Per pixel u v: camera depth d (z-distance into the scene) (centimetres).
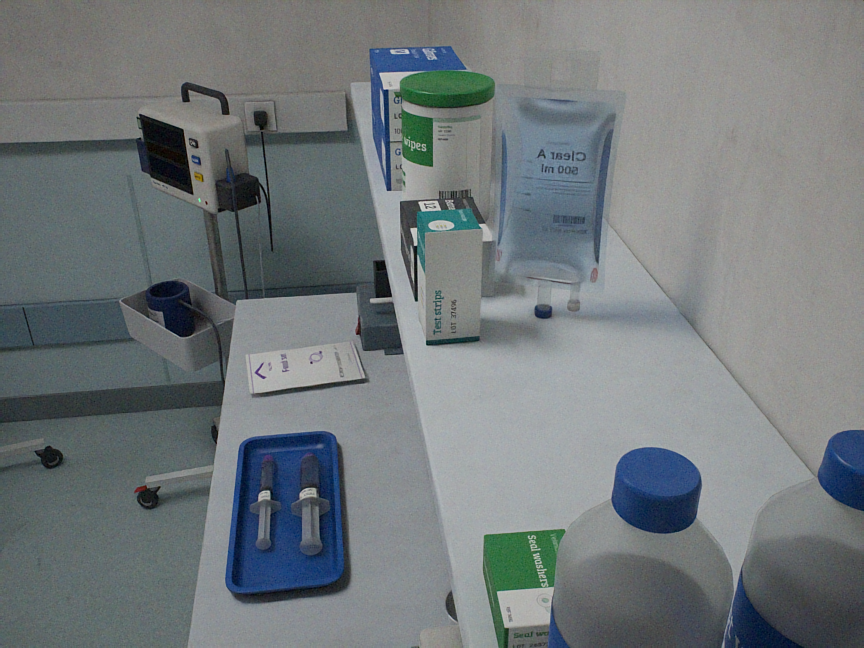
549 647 35.7
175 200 261.3
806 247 59.6
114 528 246.4
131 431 286.7
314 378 148.0
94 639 212.6
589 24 102.7
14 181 252.1
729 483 59.3
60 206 257.6
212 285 277.0
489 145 95.5
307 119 249.4
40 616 219.1
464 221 72.1
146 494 249.7
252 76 246.2
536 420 65.8
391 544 115.3
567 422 65.5
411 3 242.1
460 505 57.4
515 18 139.7
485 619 49.0
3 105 236.6
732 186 69.7
